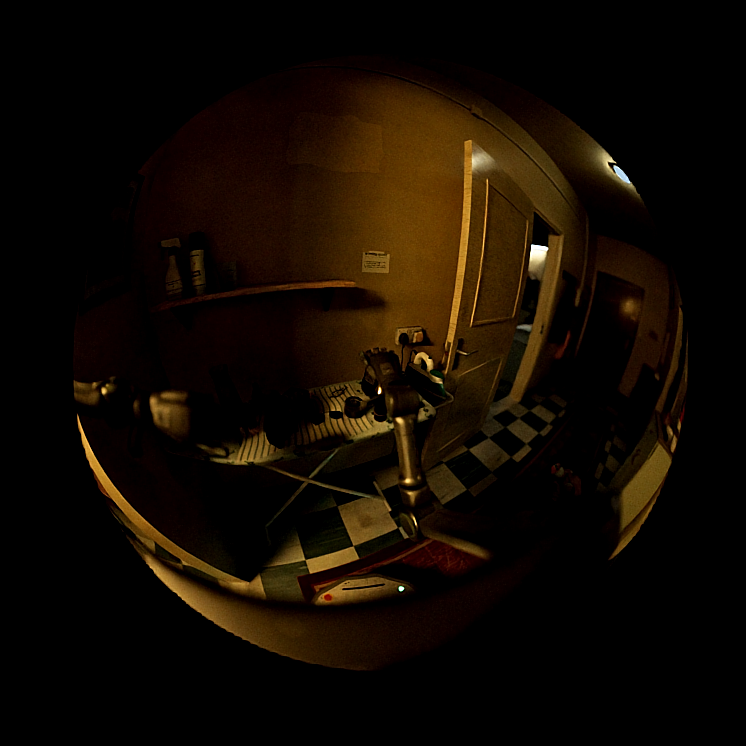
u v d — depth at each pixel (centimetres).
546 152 89.6
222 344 70.5
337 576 75.1
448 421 129.2
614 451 132.3
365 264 83.8
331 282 67.3
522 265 114.5
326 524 104.9
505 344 140.2
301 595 60.7
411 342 109.1
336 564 82.1
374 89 40.9
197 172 35.9
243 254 61.1
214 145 32.5
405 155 66.4
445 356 100.8
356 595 53.4
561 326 188.0
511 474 138.3
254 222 57.7
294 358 87.8
